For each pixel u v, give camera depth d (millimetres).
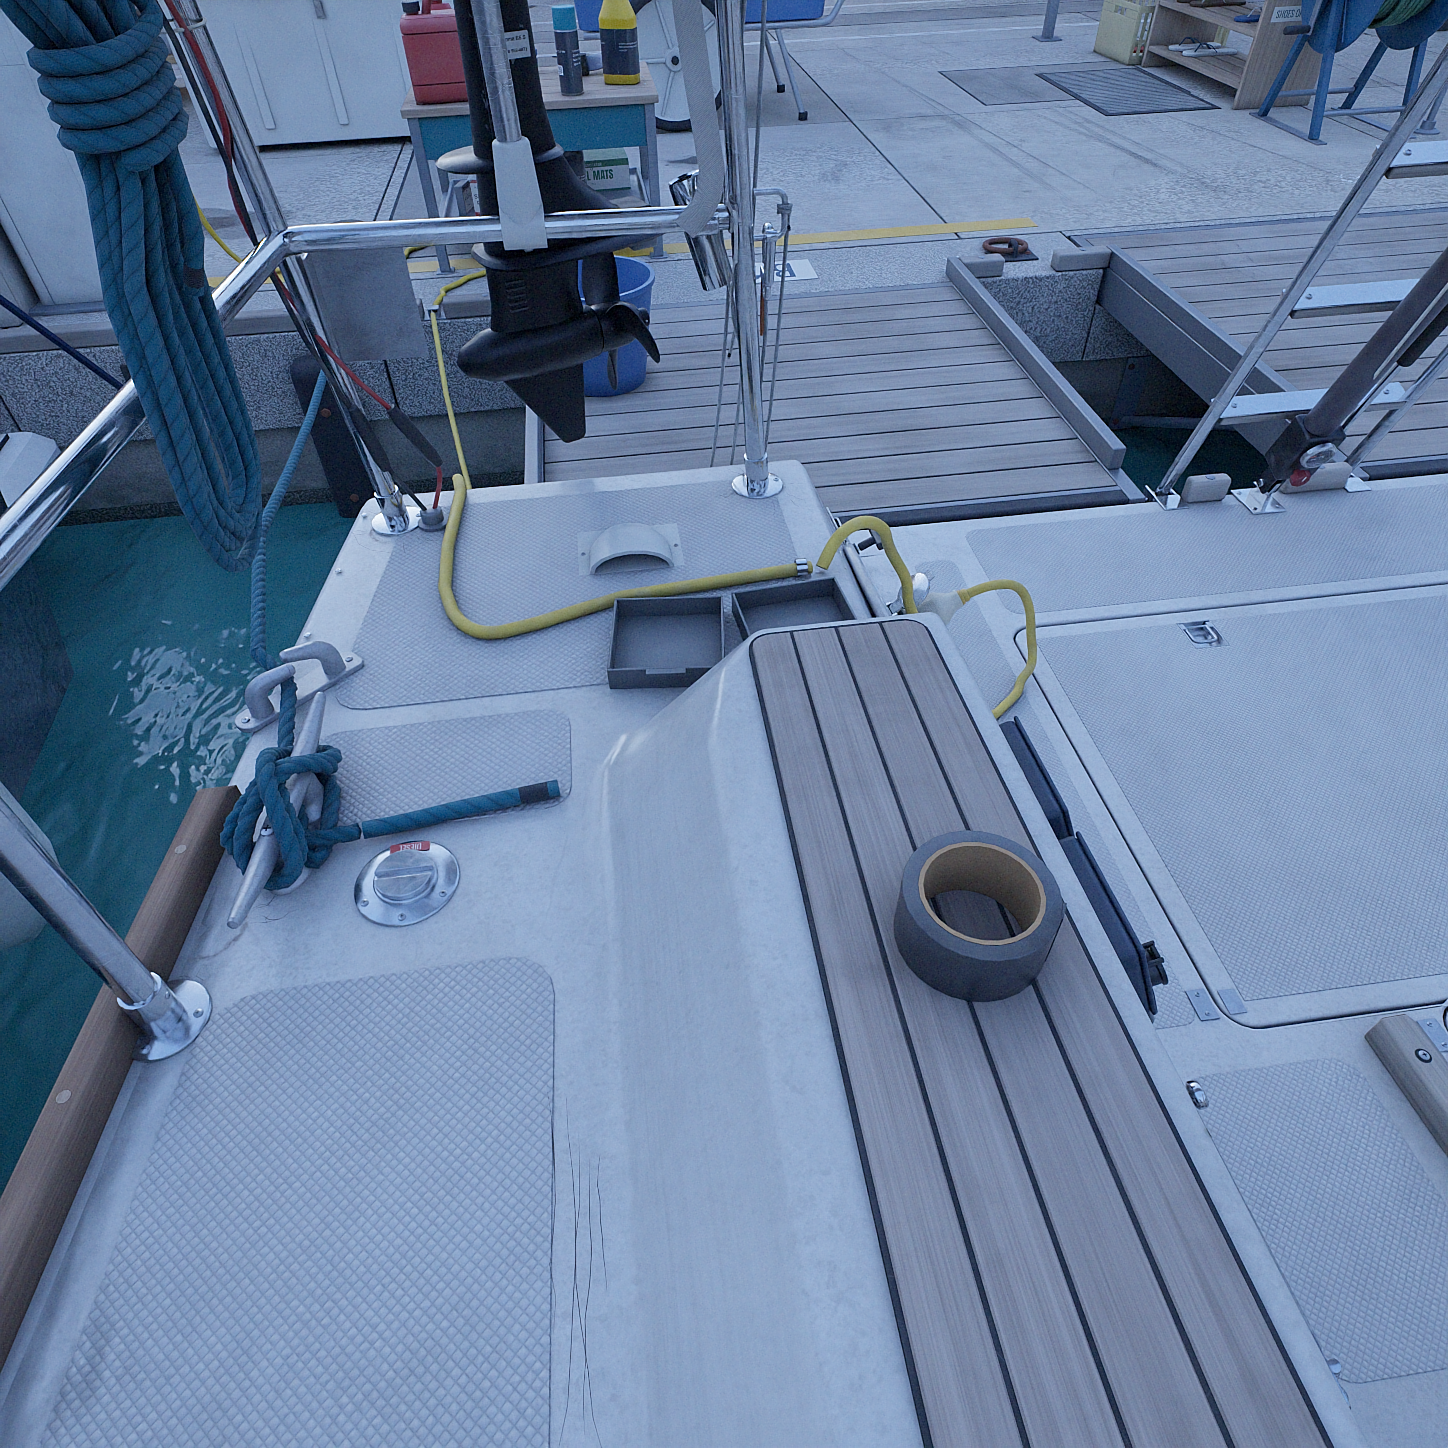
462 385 2831
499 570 1123
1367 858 1299
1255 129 3867
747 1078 569
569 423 1280
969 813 682
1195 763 1430
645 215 987
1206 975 1182
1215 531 1856
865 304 2698
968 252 2968
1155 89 4358
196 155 4016
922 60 4958
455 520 1179
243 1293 582
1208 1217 489
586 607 1049
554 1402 526
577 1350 543
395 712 957
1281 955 1197
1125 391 3149
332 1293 577
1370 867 1288
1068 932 611
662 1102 614
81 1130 640
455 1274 578
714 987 624
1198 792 1390
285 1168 635
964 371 2381
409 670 1000
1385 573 1746
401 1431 522
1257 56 3958
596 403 2311
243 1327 568
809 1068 557
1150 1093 535
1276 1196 995
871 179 3528
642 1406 516
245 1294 581
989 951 547
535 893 787
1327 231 1428
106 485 2930
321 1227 606
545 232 972
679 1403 499
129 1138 657
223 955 759
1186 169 3512
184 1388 548
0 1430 540
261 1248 600
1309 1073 1087
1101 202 3273
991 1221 490
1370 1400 870
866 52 5138
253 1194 624
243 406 760
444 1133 643
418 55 2586
